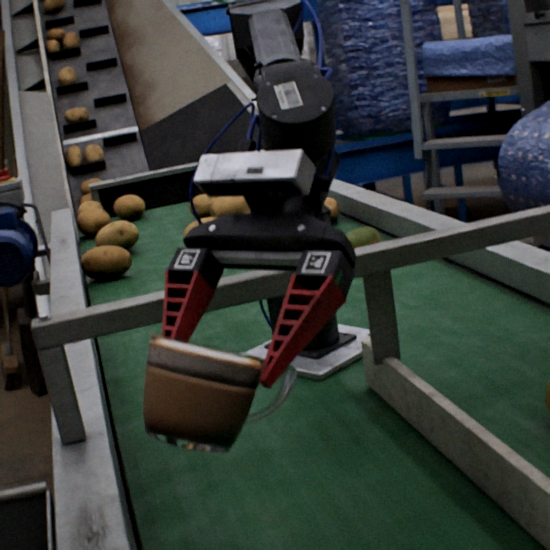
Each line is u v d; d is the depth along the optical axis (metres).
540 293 1.068
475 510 0.632
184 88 3.267
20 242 1.901
